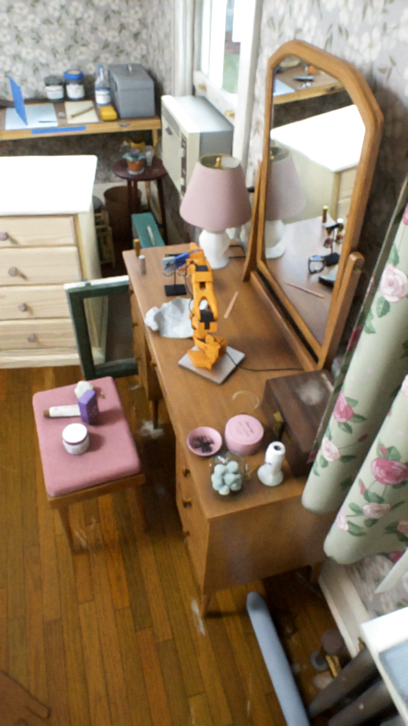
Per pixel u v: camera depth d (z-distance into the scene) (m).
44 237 1.904
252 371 1.357
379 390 0.715
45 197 1.876
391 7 0.894
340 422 0.786
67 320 2.211
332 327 1.147
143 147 2.705
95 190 3.505
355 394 0.733
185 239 2.863
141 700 1.390
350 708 1.071
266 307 1.563
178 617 1.562
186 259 1.302
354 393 0.733
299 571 1.684
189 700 1.394
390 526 0.840
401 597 1.218
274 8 1.332
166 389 1.297
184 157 1.985
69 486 1.412
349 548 0.859
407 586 1.183
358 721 1.062
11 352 2.309
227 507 1.049
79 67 2.954
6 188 1.926
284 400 1.148
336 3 1.055
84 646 1.489
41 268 2.002
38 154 3.239
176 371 1.347
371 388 0.712
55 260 1.982
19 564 1.669
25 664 1.446
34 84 2.948
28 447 2.028
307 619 1.569
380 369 0.684
